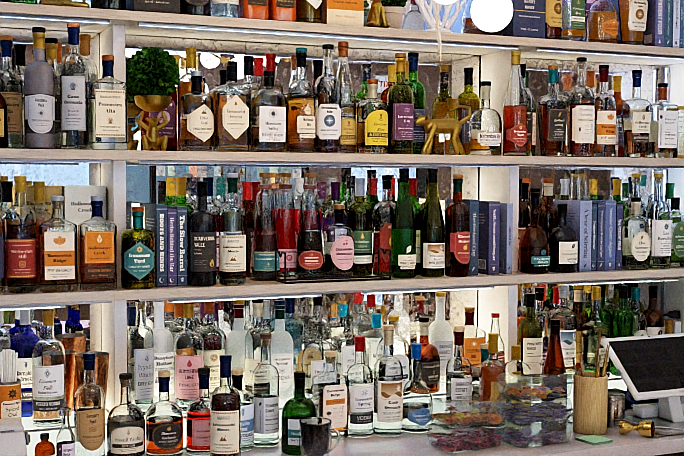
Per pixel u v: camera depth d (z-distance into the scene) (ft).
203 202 9.476
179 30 9.638
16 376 8.965
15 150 8.685
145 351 9.382
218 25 9.329
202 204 9.473
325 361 10.025
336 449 9.482
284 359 9.984
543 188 11.632
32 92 8.758
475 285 10.565
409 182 10.646
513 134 10.695
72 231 8.940
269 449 9.472
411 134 10.181
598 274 11.093
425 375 10.482
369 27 9.914
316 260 10.156
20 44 9.319
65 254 8.923
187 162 9.328
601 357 11.314
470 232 10.615
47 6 8.737
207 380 9.316
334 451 9.412
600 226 11.206
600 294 11.372
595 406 10.030
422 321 10.573
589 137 10.994
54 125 8.899
